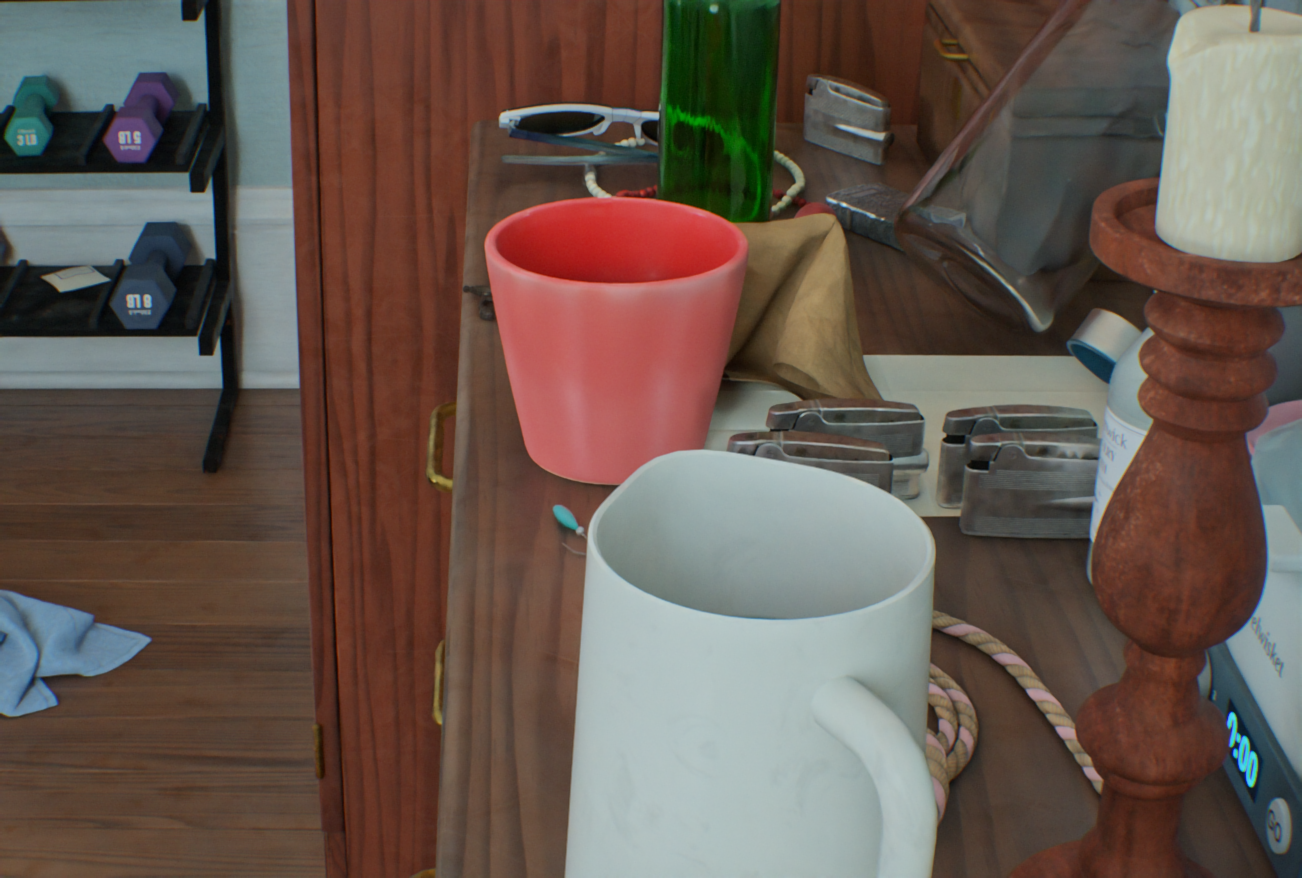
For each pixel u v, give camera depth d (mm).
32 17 3042
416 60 1471
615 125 1393
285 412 3187
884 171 1325
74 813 2275
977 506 896
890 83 1494
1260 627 696
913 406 917
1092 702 641
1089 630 835
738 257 911
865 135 1332
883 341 1086
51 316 2971
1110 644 826
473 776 738
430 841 1739
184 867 2200
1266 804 682
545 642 819
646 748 539
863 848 549
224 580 2736
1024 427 909
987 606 851
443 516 1617
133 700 2479
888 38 1480
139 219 3156
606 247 977
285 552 2806
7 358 3237
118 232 3164
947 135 1278
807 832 539
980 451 886
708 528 605
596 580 542
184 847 2230
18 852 2209
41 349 3234
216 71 3006
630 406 911
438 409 1258
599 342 894
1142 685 624
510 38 1468
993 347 1083
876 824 549
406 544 1625
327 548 1628
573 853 580
